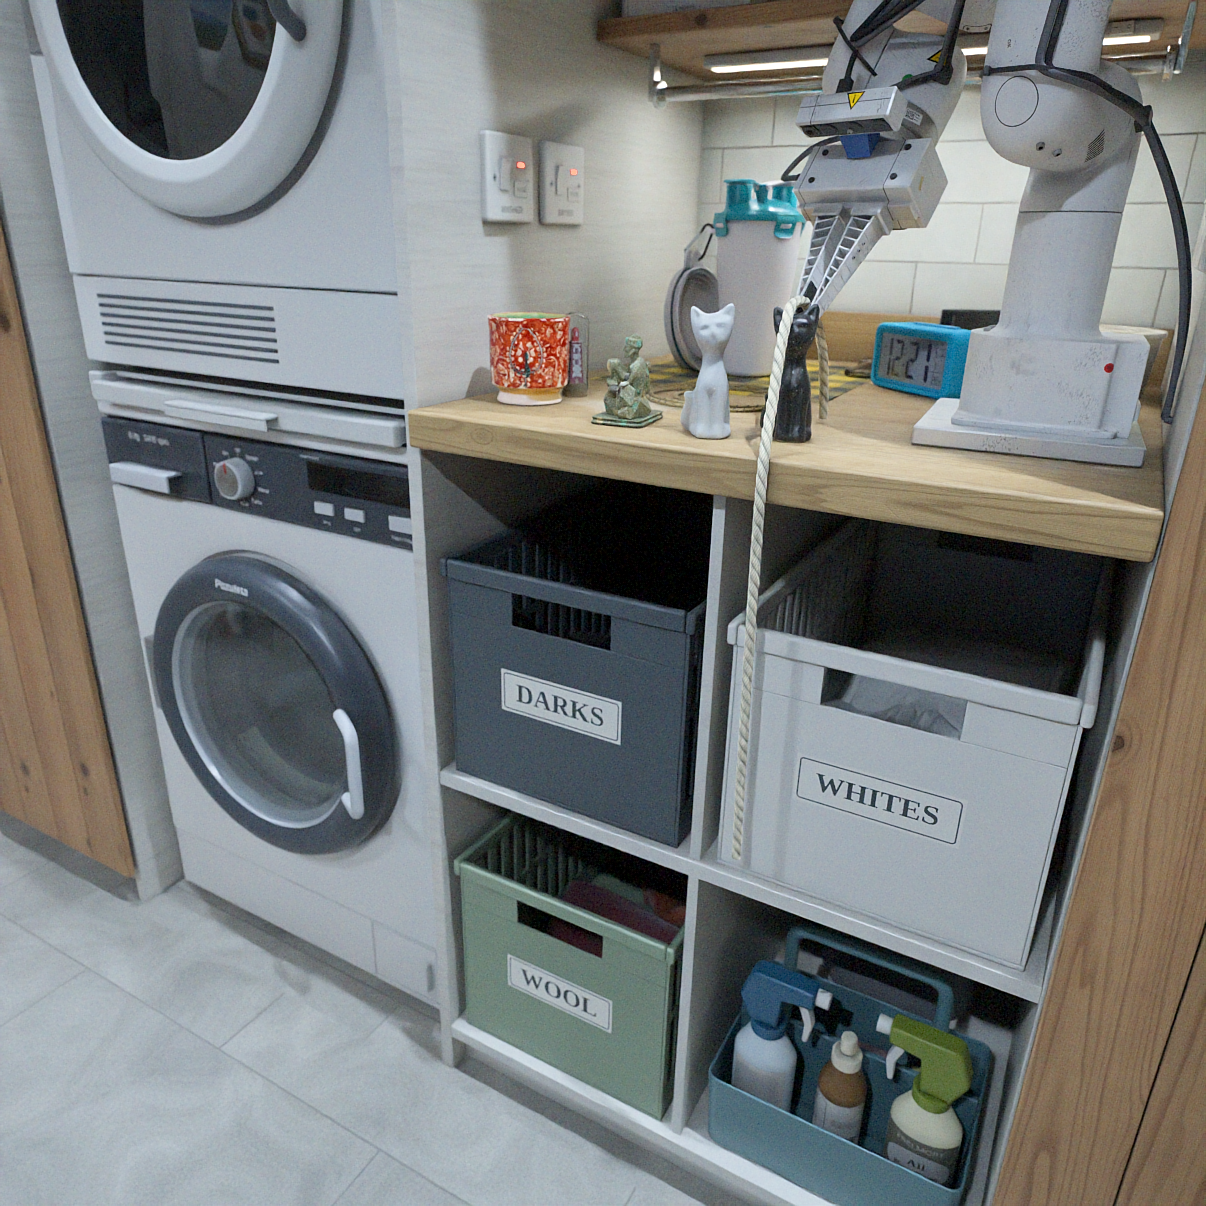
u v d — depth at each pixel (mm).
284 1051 1284
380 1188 1103
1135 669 650
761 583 936
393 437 1006
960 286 1250
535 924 1349
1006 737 745
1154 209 1118
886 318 1299
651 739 928
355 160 936
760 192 1085
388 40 812
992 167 1188
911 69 800
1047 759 734
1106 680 878
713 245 1401
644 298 1301
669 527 1454
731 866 927
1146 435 859
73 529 1318
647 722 924
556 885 1431
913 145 778
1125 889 703
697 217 1398
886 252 1283
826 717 821
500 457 872
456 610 1007
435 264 907
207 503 1249
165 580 1341
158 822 1548
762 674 840
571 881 1430
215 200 1003
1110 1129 772
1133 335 807
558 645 950
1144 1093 747
